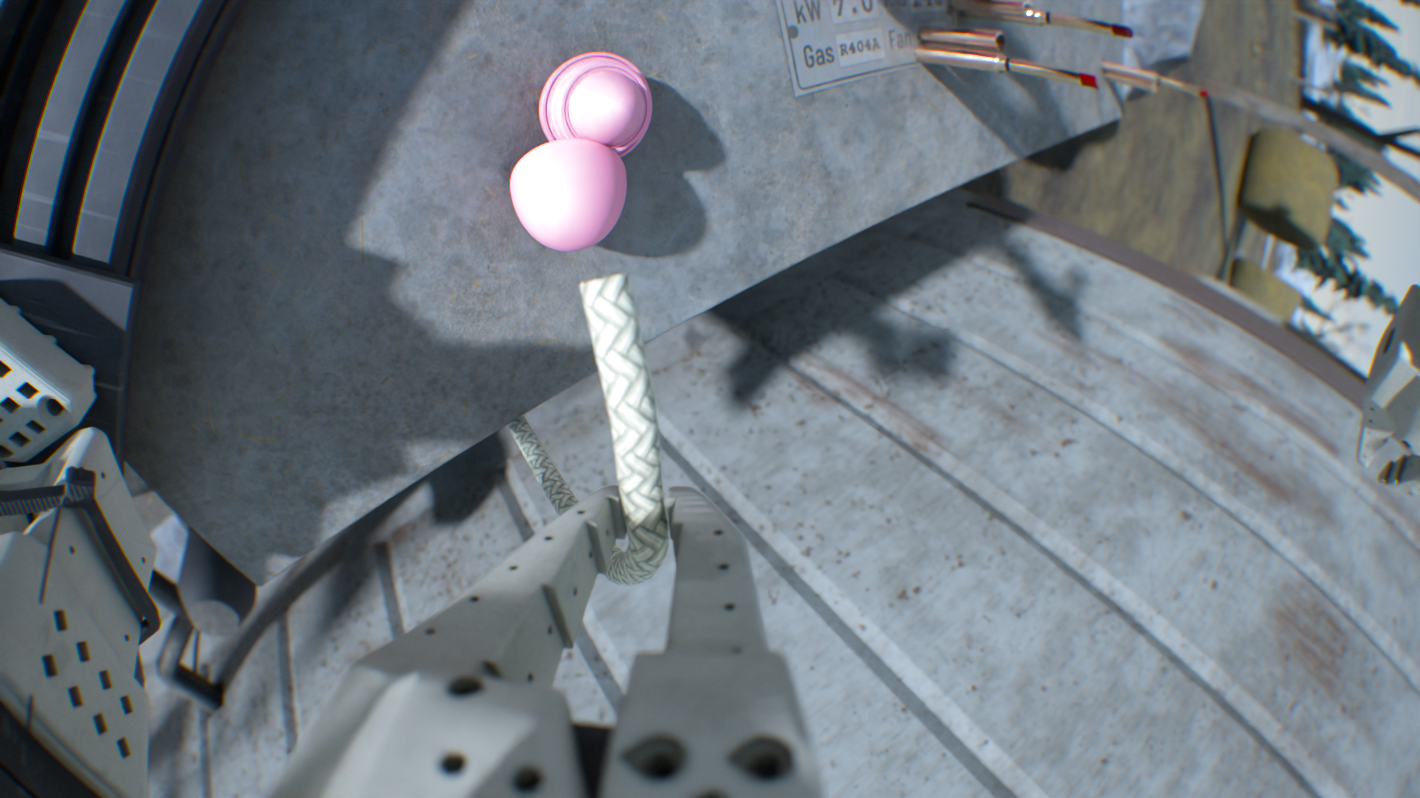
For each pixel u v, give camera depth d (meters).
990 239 0.979
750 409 0.794
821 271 1.023
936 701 0.460
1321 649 0.305
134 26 0.058
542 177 0.154
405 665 0.068
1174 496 0.508
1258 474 0.476
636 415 0.101
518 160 0.172
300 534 0.197
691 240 0.227
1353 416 0.447
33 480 0.068
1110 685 0.404
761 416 0.779
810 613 0.557
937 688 0.465
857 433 0.713
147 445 0.140
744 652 0.061
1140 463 0.555
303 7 0.103
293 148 0.128
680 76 0.182
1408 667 0.208
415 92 0.140
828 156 0.237
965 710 0.441
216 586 0.431
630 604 0.617
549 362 0.223
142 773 0.055
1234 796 0.270
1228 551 0.435
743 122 0.207
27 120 0.057
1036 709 0.417
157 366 0.132
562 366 0.227
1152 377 0.638
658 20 0.165
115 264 0.086
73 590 0.055
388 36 0.124
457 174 0.163
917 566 0.560
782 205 0.240
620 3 0.154
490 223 0.179
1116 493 0.540
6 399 0.063
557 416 0.899
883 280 0.951
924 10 0.211
